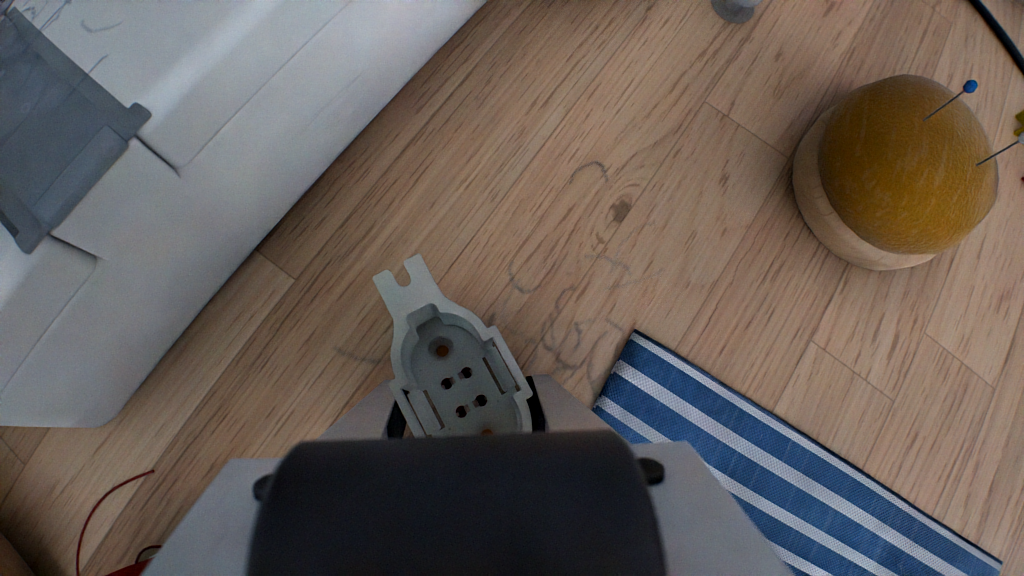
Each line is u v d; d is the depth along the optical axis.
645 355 0.185
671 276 0.194
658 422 0.180
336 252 0.188
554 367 0.184
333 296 0.185
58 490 0.163
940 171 0.157
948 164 0.157
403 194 0.194
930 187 0.159
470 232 0.193
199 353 0.177
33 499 0.162
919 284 0.201
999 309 0.202
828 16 0.227
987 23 0.237
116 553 0.161
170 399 0.173
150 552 0.162
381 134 0.199
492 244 0.192
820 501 0.179
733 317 0.193
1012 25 0.240
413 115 0.201
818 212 0.190
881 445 0.186
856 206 0.174
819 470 0.181
